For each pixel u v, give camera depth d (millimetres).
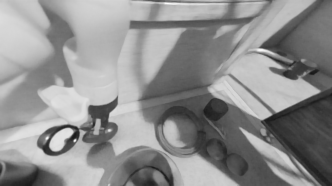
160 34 339
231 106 613
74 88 225
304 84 795
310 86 790
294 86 773
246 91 694
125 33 167
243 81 743
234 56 548
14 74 118
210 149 429
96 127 280
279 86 756
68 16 121
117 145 433
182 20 313
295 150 406
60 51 294
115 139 444
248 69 824
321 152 364
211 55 487
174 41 373
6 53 104
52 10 141
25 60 114
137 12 265
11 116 399
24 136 422
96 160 401
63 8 118
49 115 445
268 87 738
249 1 346
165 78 499
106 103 250
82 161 396
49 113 437
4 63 107
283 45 1035
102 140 396
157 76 472
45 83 345
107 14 125
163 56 404
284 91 734
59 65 318
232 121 561
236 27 420
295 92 740
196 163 435
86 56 157
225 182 416
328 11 842
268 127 445
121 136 452
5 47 102
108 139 403
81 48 145
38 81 335
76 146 418
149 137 464
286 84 775
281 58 905
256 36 495
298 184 452
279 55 914
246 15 375
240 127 548
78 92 221
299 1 781
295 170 479
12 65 111
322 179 369
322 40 873
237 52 533
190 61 470
